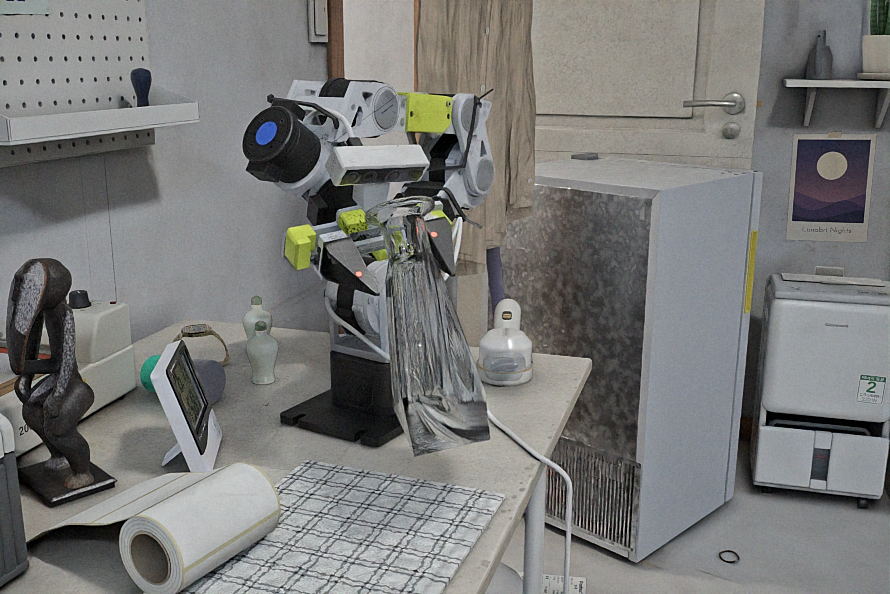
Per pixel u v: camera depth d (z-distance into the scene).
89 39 1.118
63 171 1.122
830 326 2.257
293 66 1.678
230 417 0.994
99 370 0.993
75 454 0.796
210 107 1.424
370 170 0.799
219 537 0.664
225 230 1.496
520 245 2.150
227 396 1.055
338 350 0.995
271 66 1.599
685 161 2.474
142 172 1.273
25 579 0.687
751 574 2.064
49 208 1.104
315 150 0.843
